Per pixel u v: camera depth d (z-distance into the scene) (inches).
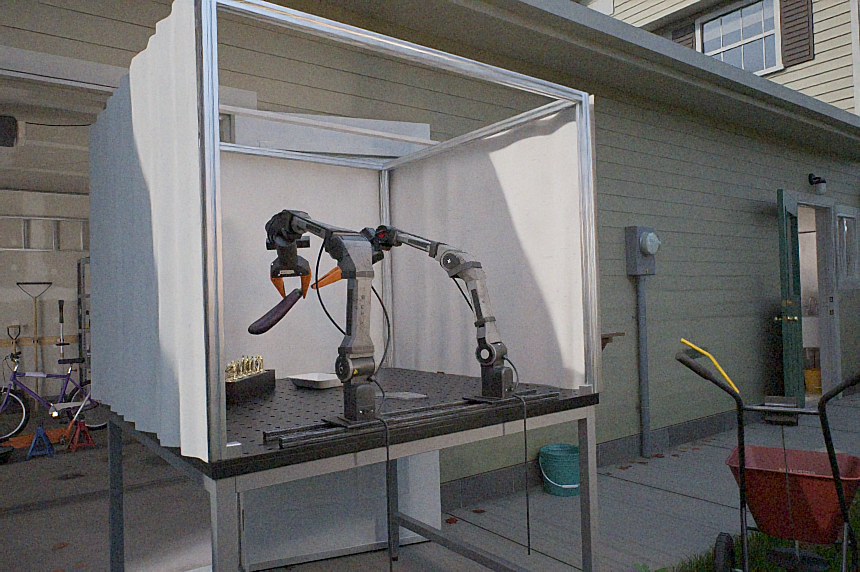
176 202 50.00
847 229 271.97
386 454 56.75
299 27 53.11
